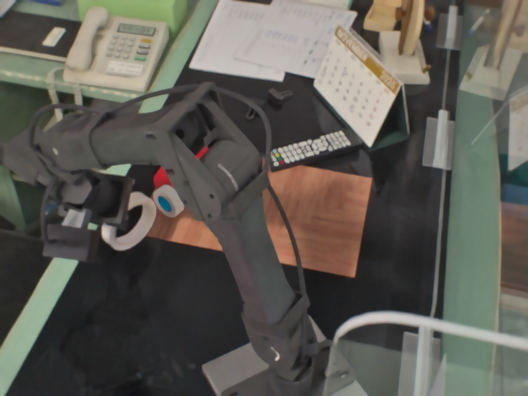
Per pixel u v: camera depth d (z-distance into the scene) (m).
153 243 1.237
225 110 1.502
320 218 1.292
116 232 1.252
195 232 1.257
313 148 1.398
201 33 1.703
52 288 1.173
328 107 1.523
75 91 1.588
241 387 1.019
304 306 0.927
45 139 0.934
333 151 1.394
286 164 1.370
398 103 1.404
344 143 1.404
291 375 0.961
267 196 1.326
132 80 1.557
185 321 1.127
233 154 0.802
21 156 0.982
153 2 1.668
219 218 0.816
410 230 1.282
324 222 1.285
